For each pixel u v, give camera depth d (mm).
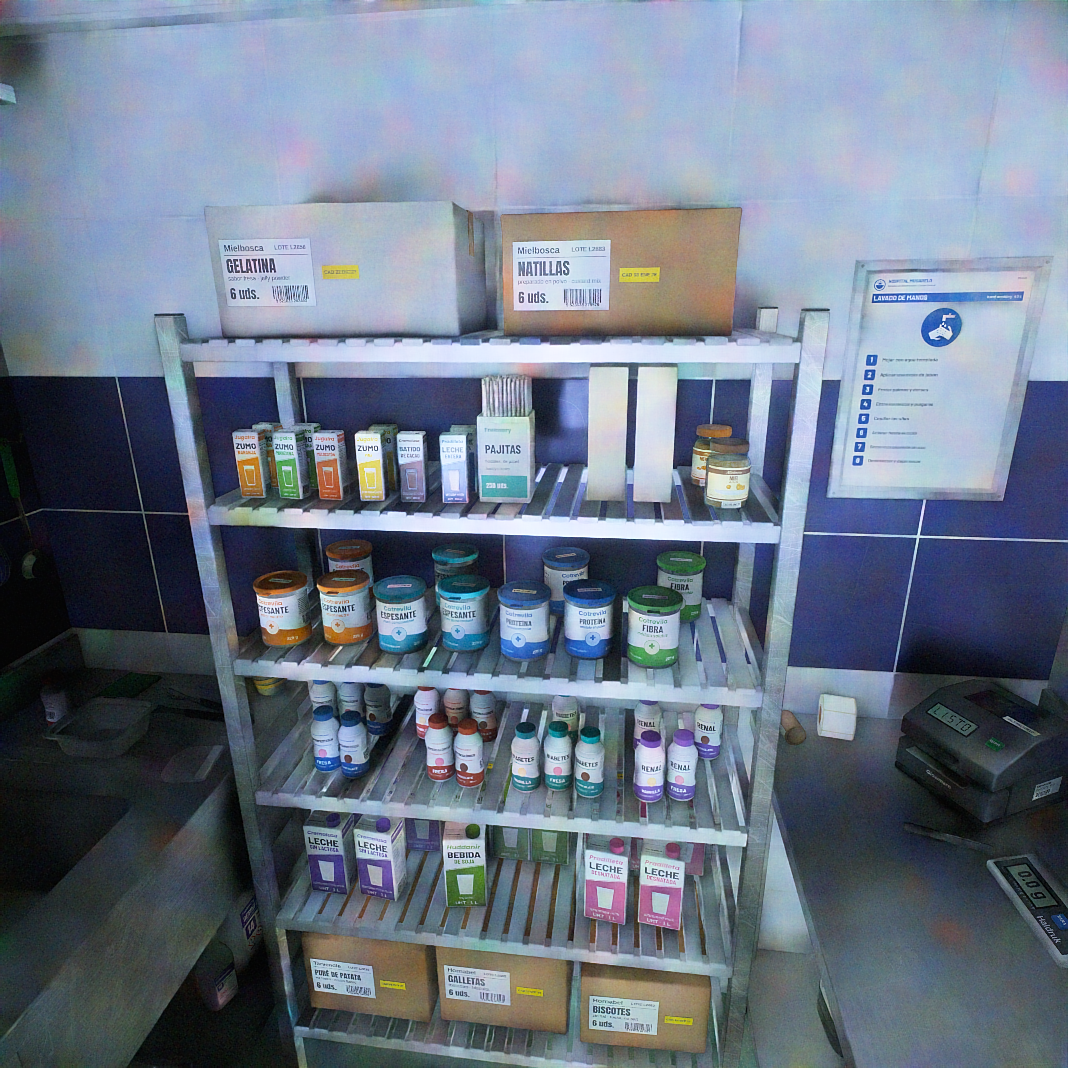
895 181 1282
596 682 1227
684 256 1035
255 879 1476
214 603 1269
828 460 1457
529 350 1058
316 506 1202
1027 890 1090
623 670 1677
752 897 1324
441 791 1397
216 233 1101
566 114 1316
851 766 1430
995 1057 879
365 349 1089
